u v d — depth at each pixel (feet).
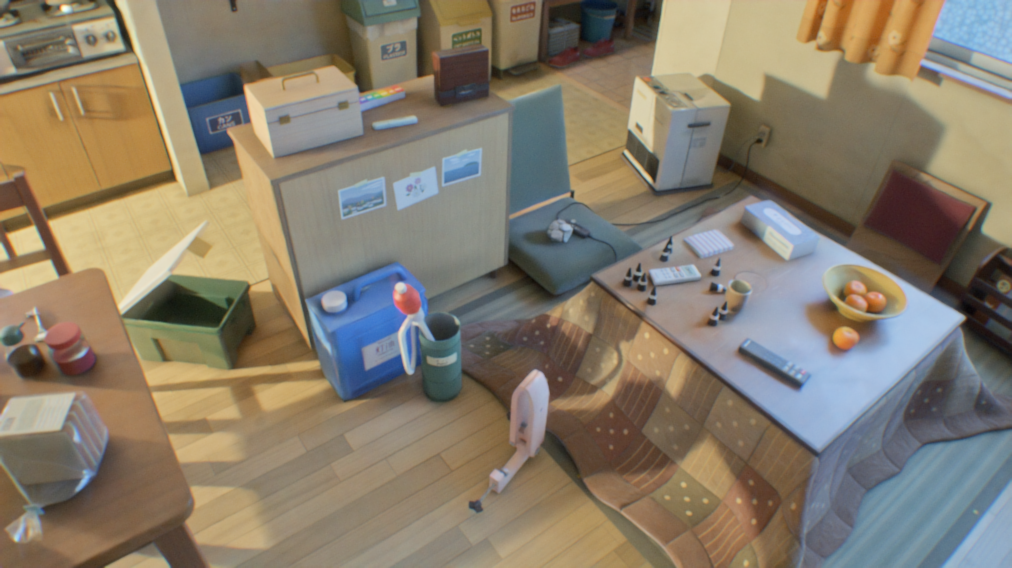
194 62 10.739
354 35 11.678
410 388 6.931
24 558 3.051
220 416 6.569
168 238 8.830
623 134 11.458
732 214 7.383
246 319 7.263
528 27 12.755
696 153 9.688
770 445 5.216
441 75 6.533
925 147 7.944
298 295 6.493
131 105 8.856
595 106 12.293
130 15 7.891
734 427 5.473
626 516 5.823
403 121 6.417
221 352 6.854
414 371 7.116
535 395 5.643
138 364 4.053
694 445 5.850
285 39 11.462
